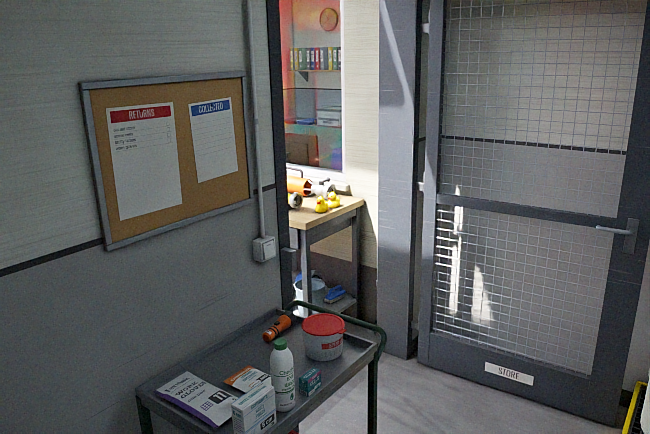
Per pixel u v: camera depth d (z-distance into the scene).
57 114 1.231
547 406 2.671
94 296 1.390
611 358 2.412
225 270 1.773
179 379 1.518
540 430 2.503
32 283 1.249
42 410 1.320
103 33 1.288
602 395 2.482
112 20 1.301
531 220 2.692
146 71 1.405
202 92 1.555
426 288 2.895
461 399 2.749
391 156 2.807
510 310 2.894
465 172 2.843
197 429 1.308
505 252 2.600
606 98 2.338
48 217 1.256
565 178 2.341
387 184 2.869
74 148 1.280
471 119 2.746
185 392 1.435
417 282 3.055
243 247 1.825
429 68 2.548
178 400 1.415
